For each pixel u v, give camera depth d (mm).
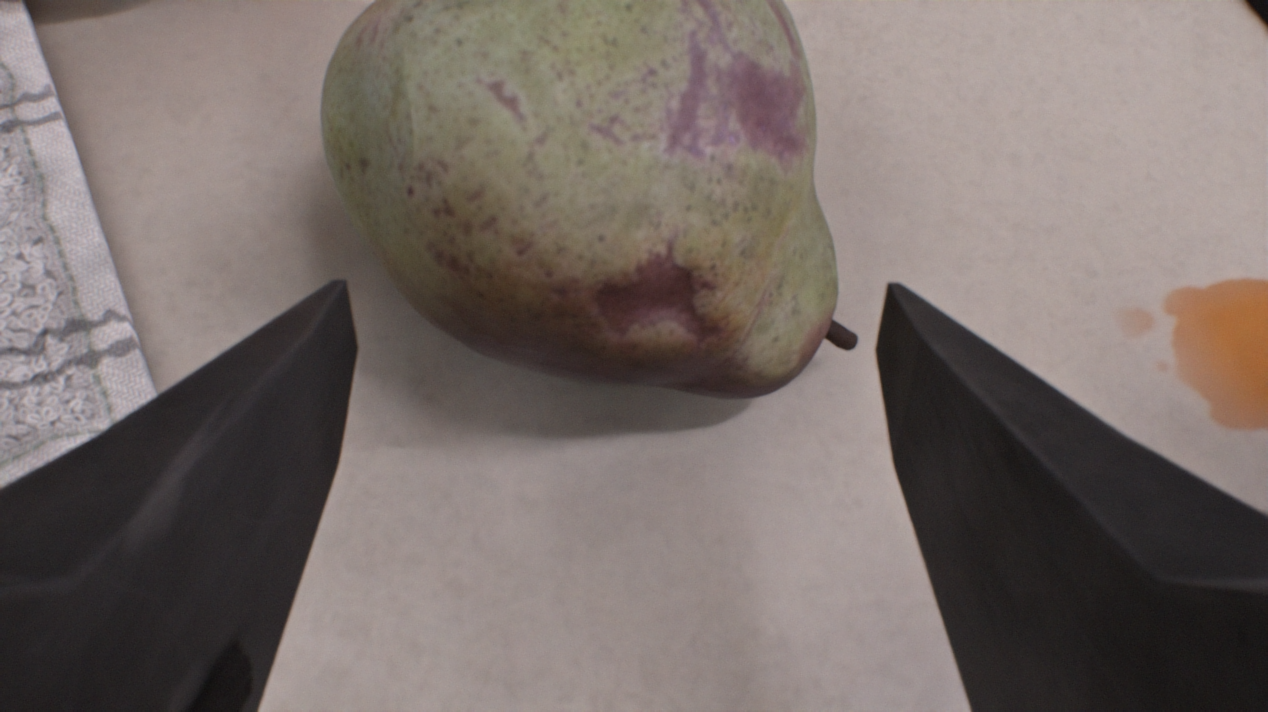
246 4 218
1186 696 72
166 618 86
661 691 159
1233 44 239
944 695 162
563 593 164
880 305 196
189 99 204
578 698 157
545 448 176
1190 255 208
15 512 80
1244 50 239
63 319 175
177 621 88
